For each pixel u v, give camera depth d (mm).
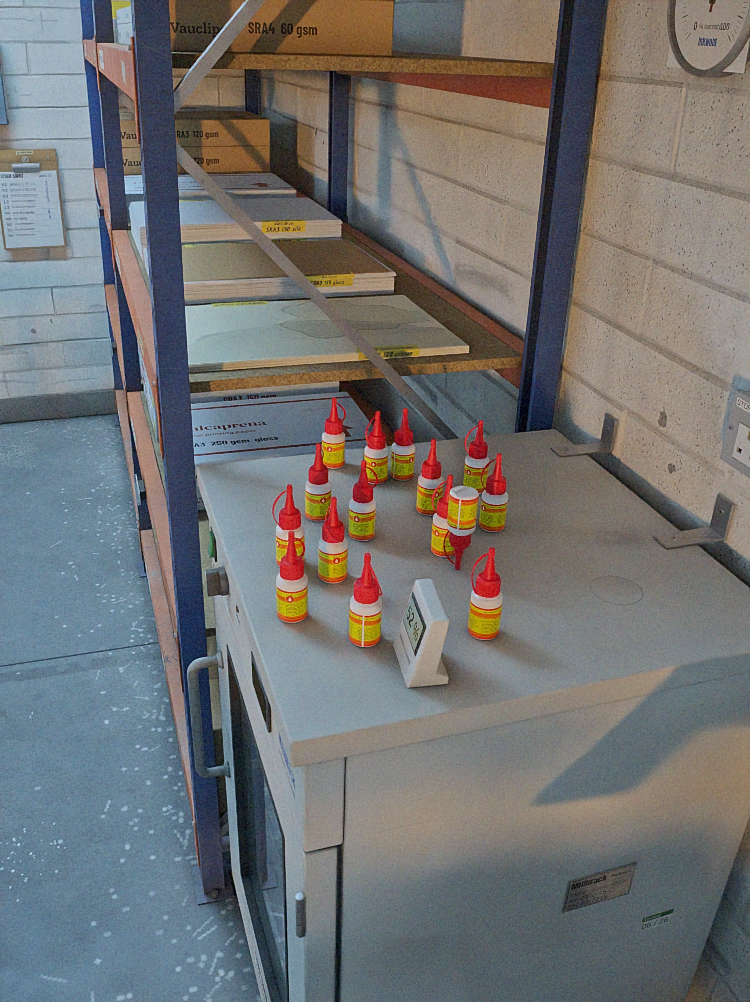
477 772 862
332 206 2358
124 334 2341
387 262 1984
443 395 1954
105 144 2120
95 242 3432
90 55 2472
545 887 985
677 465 1187
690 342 1130
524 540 1087
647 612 957
